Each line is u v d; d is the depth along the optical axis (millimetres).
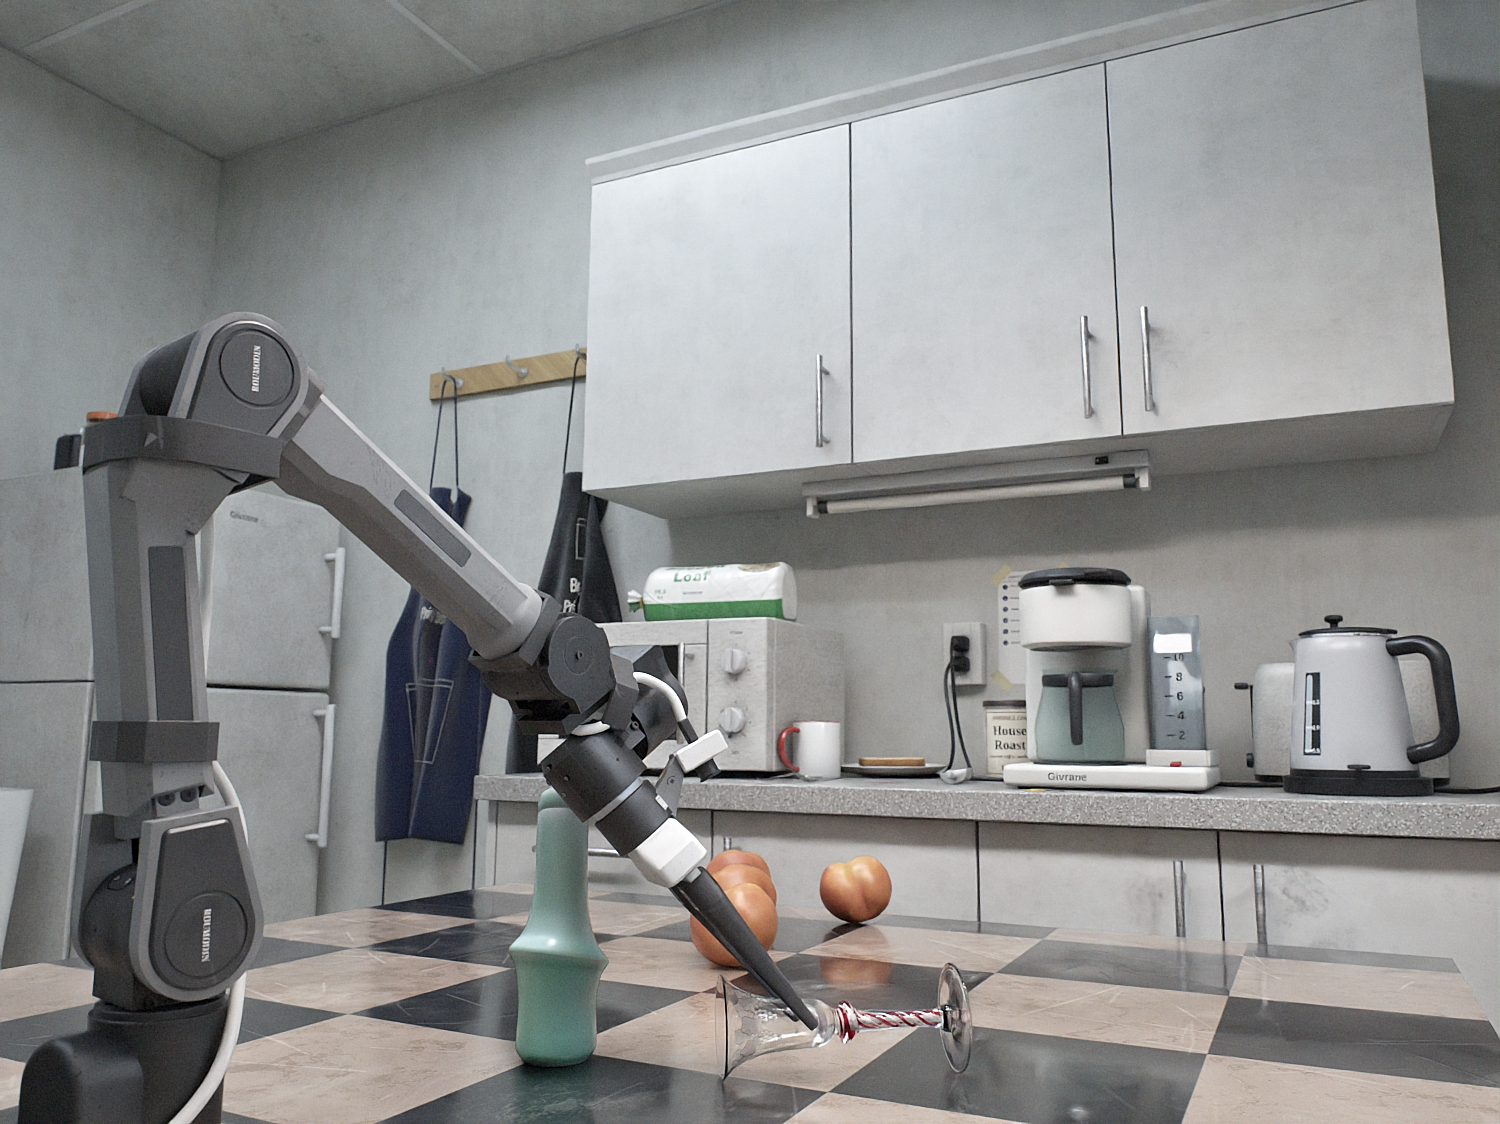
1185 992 1051
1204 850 1440
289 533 2758
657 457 2191
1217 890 1427
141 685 550
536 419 2757
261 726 2649
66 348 2966
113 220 3108
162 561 562
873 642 2293
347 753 2873
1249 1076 789
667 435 2188
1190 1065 816
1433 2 1999
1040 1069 805
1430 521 1888
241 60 2917
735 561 2459
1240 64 1807
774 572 2088
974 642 2155
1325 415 1686
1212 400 1753
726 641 1916
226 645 2576
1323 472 1971
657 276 2252
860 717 2282
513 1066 802
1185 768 1493
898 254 2026
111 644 555
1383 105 1704
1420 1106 724
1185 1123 692
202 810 559
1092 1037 892
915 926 1410
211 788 576
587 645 763
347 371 3069
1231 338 1754
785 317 2110
